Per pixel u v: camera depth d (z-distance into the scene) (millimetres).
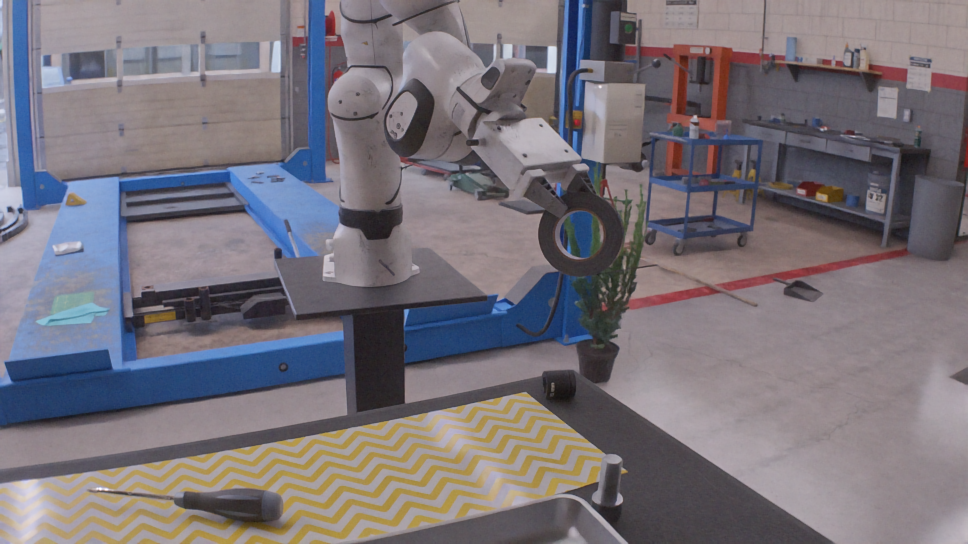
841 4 6343
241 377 2869
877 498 2212
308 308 1189
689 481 737
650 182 5347
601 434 835
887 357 3412
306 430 820
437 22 1046
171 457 740
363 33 1191
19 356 2609
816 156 6964
